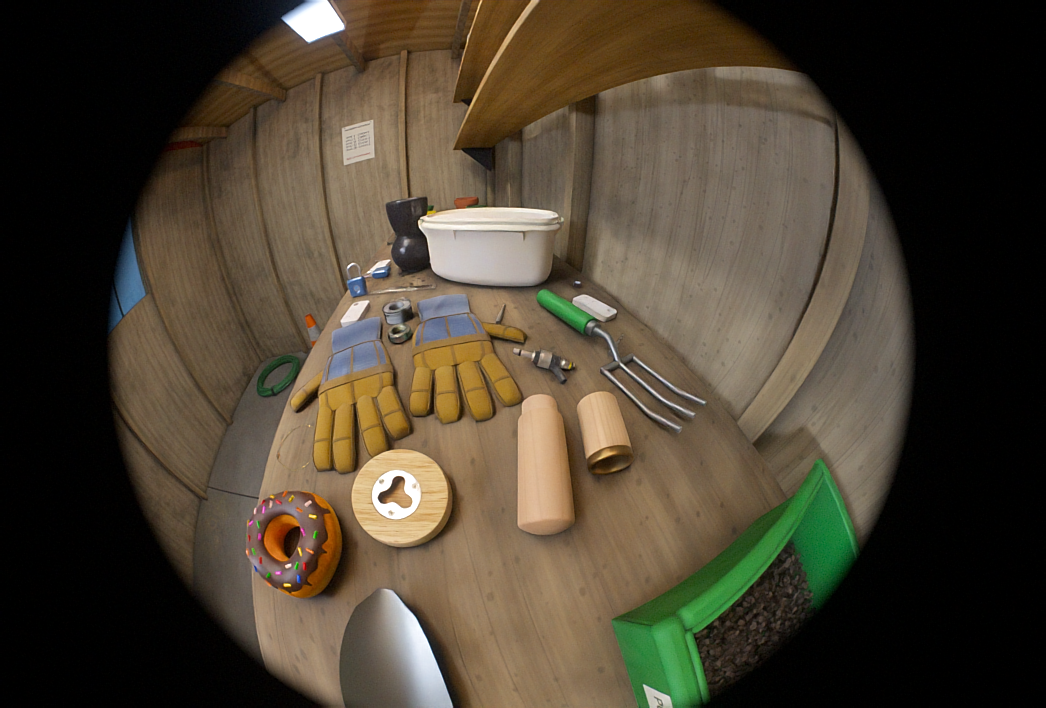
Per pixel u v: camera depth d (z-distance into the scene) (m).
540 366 0.296
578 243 0.604
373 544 0.134
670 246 0.344
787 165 0.095
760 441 0.210
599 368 0.302
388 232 1.432
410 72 0.759
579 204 0.537
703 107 0.158
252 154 0.617
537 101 0.382
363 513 0.141
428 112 0.998
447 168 1.284
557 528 0.133
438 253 0.466
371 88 0.752
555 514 0.134
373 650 0.054
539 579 0.124
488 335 0.332
